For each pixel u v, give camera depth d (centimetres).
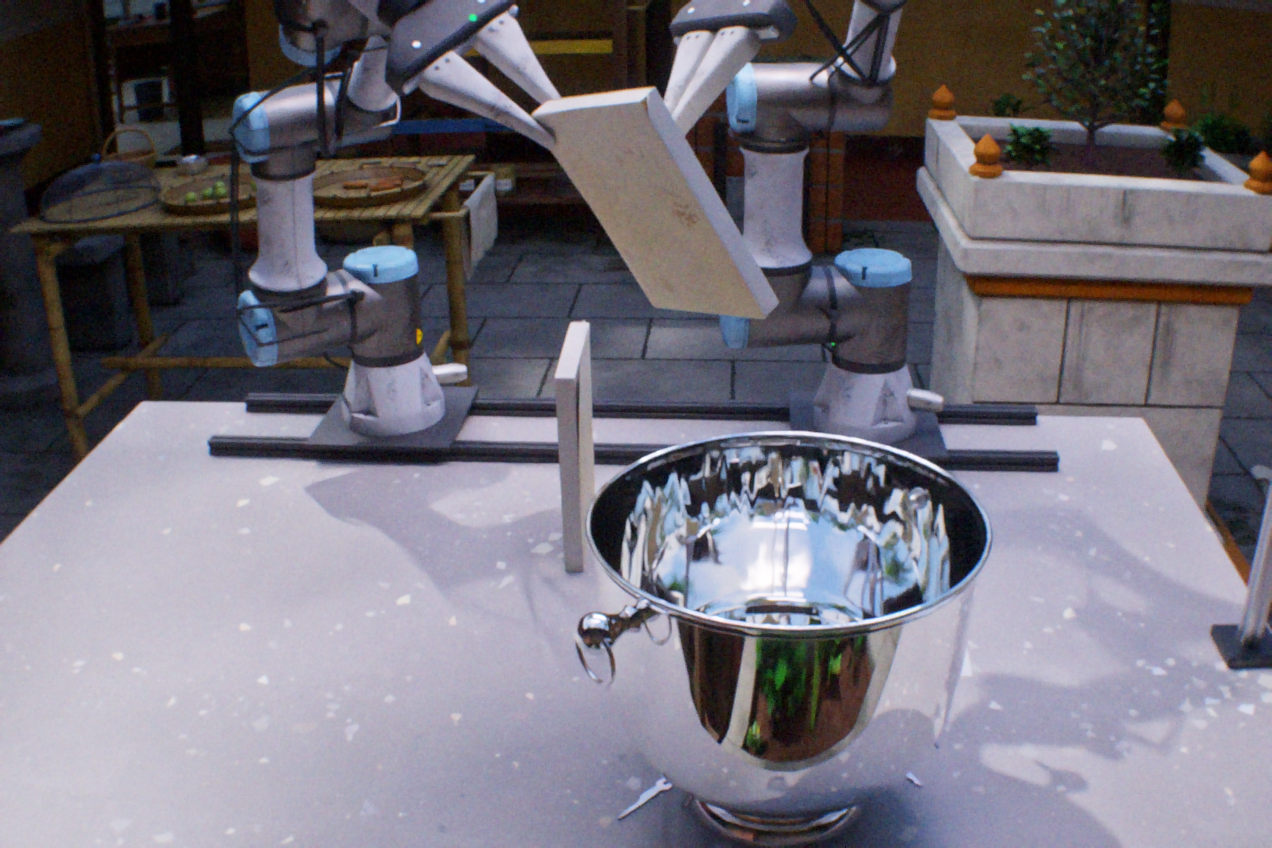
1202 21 655.2
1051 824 91.0
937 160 280.1
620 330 447.6
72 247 411.9
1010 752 99.4
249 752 100.4
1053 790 94.7
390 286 146.0
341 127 129.2
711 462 98.6
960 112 691.0
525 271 512.6
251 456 152.7
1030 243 241.5
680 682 79.3
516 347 434.1
